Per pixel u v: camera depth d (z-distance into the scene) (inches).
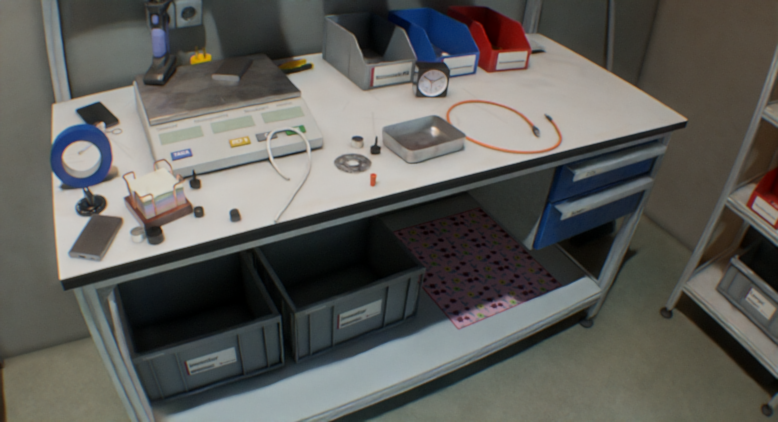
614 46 89.05
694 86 87.30
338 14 61.31
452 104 53.30
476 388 69.18
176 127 40.46
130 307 58.40
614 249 71.01
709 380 71.00
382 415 64.81
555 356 74.30
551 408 67.04
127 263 32.18
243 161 41.19
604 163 53.88
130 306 58.33
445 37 62.44
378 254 70.60
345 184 40.85
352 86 54.57
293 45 60.82
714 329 79.72
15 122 47.96
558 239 59.68
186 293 61.61
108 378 63.44
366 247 72.97
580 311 81.79
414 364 62.07
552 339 76.86
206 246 34.72
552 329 78.45
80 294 32.77
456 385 69.38
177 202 35.65
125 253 32.65
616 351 75.47
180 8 49.86
